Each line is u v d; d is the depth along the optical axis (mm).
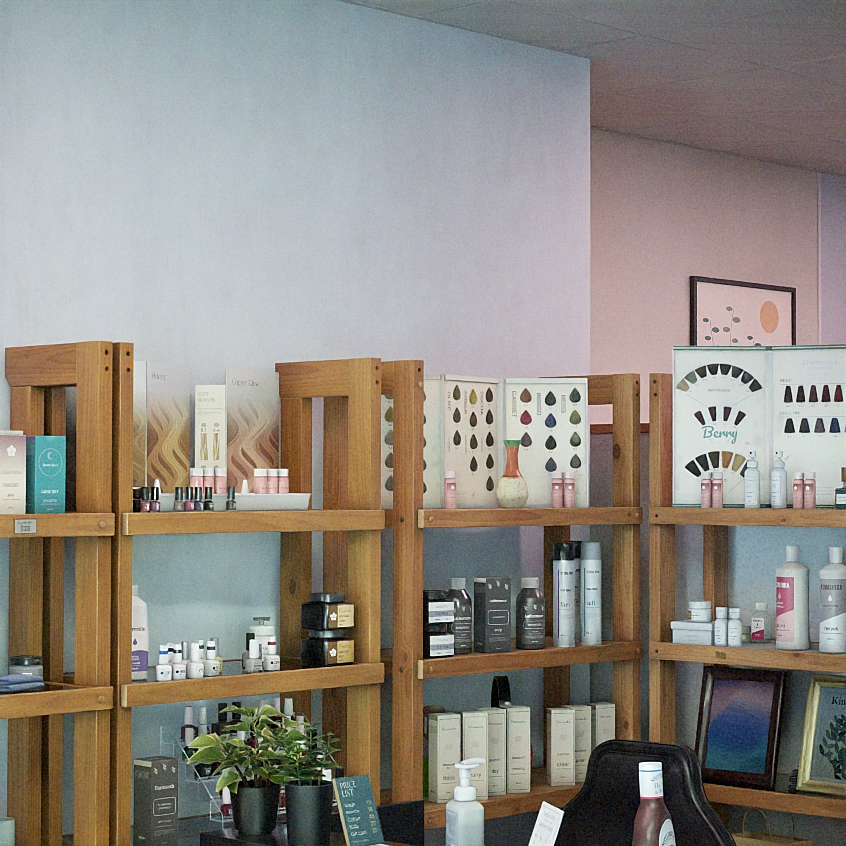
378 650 4919
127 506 4392
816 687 5360
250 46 5131
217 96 5051
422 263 5557
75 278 4737
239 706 4859
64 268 4716
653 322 7504
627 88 6550
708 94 6650
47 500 4299
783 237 8105
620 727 5604
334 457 5175
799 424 5536
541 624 5327
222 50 5065
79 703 4270
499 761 5245
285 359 5196
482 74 5741
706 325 7713
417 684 4987
